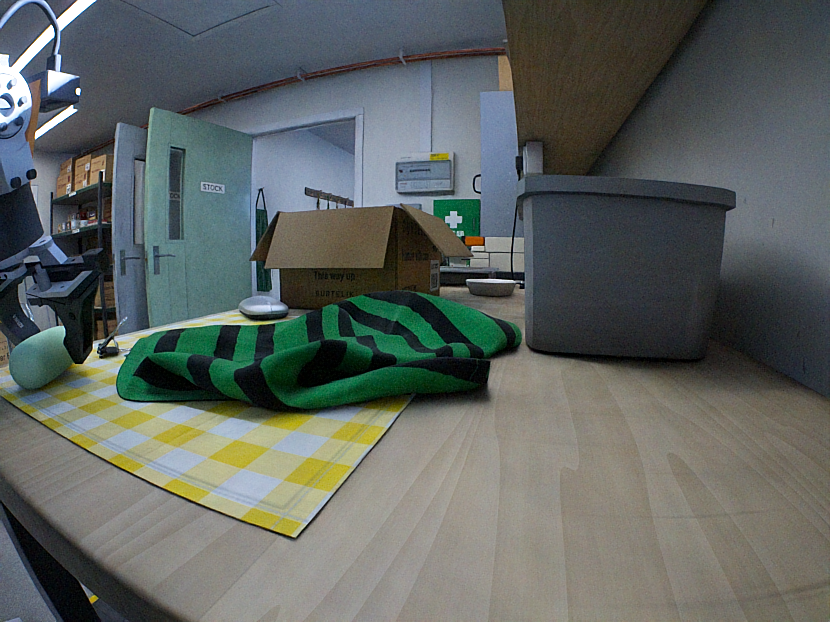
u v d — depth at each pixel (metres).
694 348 0.286
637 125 0.722
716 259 0.269
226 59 2.219
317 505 0.122
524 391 0.239
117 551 0.085
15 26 1.054
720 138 0.371
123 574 0.078
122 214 2.295
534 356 0.324
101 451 0.139
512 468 0.149
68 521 0.091
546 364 0.299
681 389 0.229
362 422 0.192
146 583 0.077
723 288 0.396
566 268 0.304
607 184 0.271
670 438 0.163
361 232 0.526
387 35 2.109
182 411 0.192
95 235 3.735
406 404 0.217
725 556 0.082
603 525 0.108
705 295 0.274
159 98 2.644
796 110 0.211
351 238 0.528
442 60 2.408
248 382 0.194
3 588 0.637
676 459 0.143
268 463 0.148
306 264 0.536
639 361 0.302
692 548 0.089
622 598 0.077
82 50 1.588
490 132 1.715
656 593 0.076
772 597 0.061
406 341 0.337
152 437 0.159
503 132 1.699
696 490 0.118
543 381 0.258
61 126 2.633
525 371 0.282
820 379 0.207
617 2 0.338
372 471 0.148
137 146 2.316
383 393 0.213
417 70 2.469
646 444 0.160
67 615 0.214
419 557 0.100
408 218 0.573
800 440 0.137
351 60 2.450
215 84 2.596
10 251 0.170
